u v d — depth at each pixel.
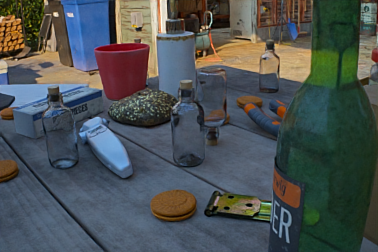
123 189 0.430
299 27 6.975
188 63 0.702
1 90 1.137
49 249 0.329
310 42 6.540
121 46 0.798
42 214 0.383
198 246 0.333
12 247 0.329
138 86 0.749
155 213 0.374
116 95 0.745
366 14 7.340
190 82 0.453
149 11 4.327
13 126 0.635
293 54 5.483
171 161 0.499
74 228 0.360
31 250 0.327
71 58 5.110
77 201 0.407
